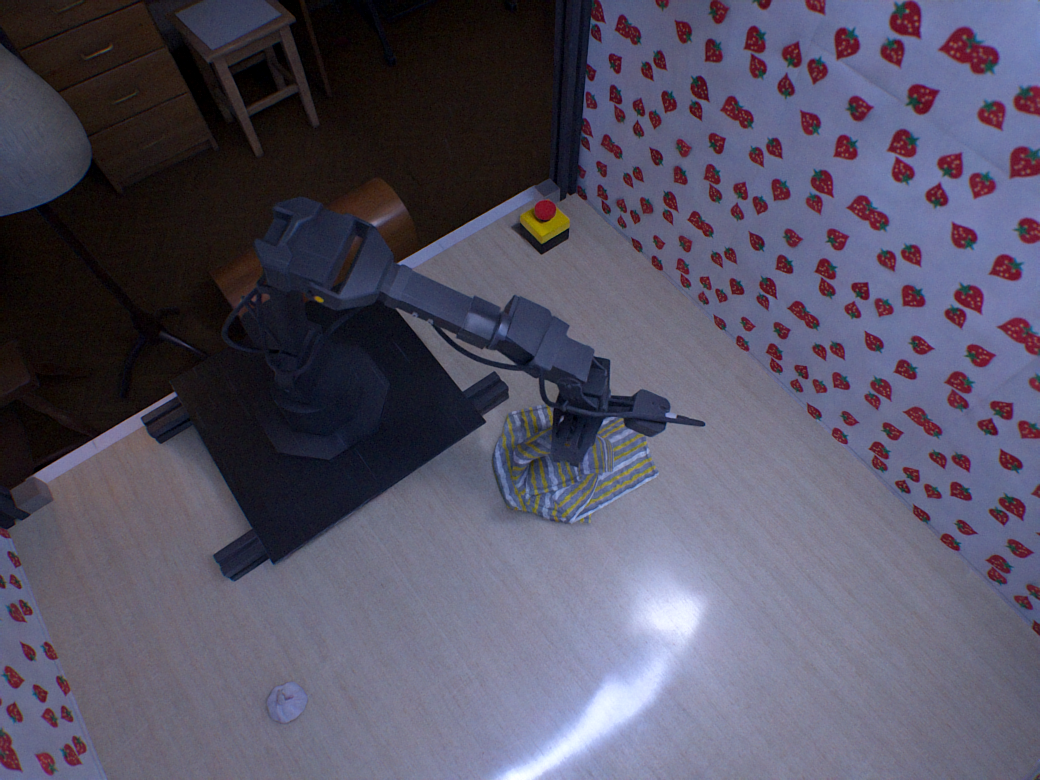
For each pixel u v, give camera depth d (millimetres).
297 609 987
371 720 917
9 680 824
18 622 920
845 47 716
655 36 939
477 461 1093
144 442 1115
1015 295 710
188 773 888
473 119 2543
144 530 1045
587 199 1338
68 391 2017
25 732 792
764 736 901
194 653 959
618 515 1048
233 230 2303
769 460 1088
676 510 1051
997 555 940
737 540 1027
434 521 1047
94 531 1045
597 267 1273
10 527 1046
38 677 885
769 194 928
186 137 2361
